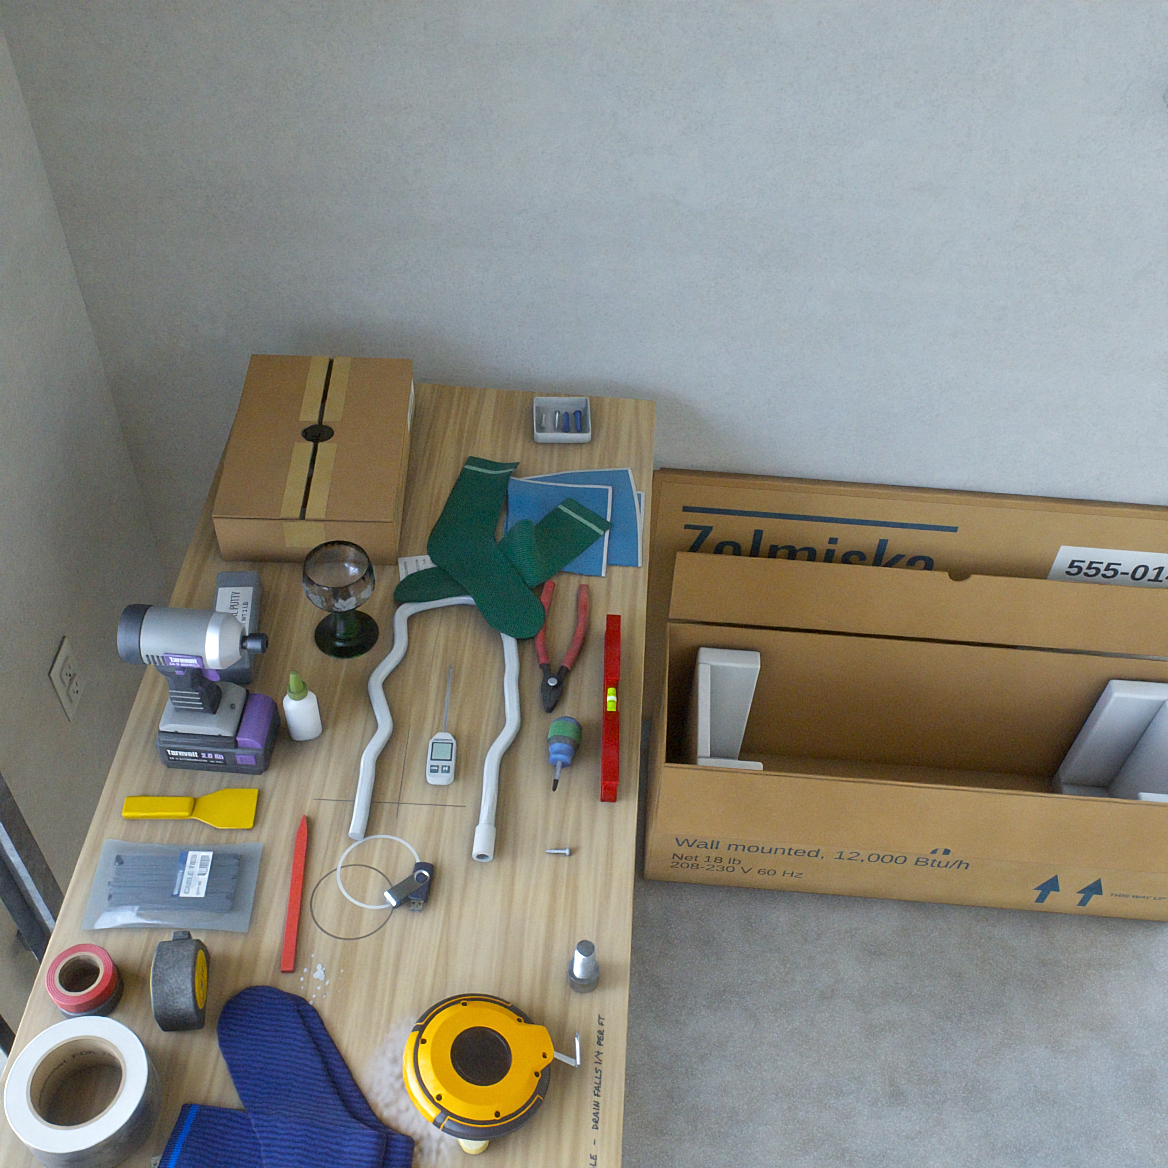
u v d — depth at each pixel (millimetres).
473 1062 1175
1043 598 2057
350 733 1459
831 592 2076
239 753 1392
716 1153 1937
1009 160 1592
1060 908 2195
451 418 1799
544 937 1311
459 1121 1144
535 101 1576
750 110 1566
